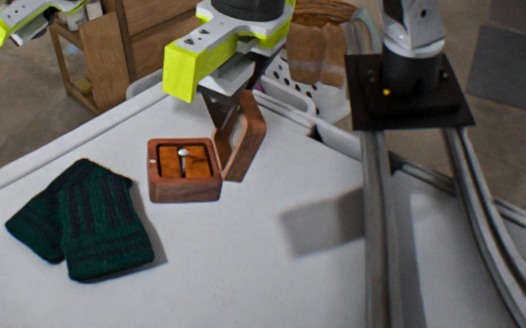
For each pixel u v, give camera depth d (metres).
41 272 0.449
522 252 0.328
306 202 0.479
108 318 0.385
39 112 2.537
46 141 2.284
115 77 2.249
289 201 0.487
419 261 0.355
